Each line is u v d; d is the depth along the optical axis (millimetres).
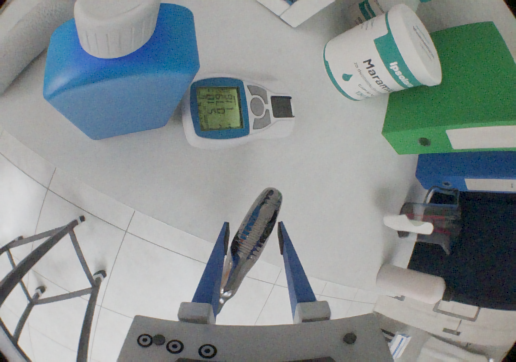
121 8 51
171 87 111
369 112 370
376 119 380
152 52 83
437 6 286
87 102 93
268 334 92
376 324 90
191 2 226
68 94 74
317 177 313
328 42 310
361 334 86
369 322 92
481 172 305
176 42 90
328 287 1575
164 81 100
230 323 1224
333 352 79
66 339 754
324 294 1561
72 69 68
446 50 296
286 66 289
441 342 1161
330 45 299
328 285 1574
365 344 80
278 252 286
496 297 214
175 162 229
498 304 198
